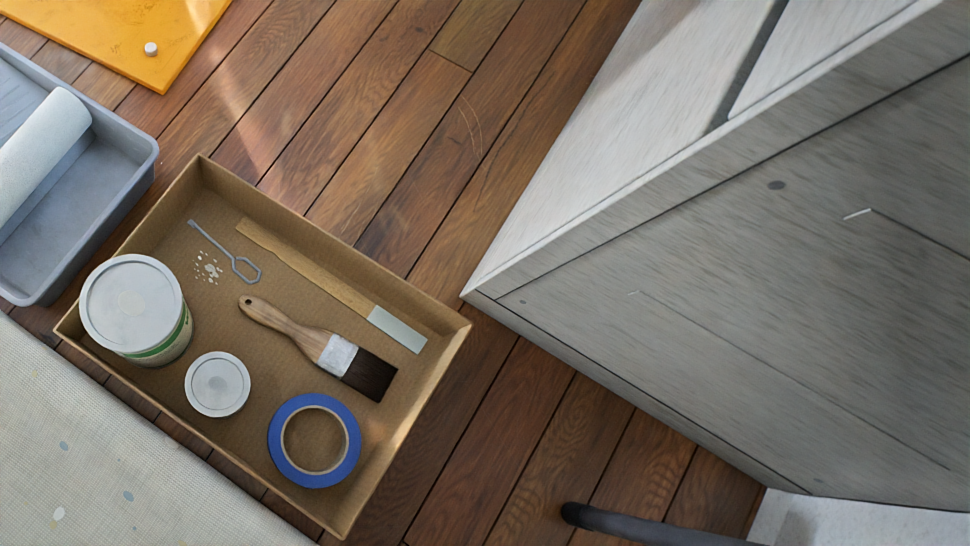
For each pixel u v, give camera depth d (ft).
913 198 0.784
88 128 2.067
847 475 1.437
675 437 1.797
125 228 2.011
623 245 1.216
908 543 1.352
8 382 1.713
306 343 1.827
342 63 2.204
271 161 2.084
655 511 1.735
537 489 1.755
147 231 1.823
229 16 2.270
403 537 1.723
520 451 1.787
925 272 0.863
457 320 1.689
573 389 1.842
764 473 1.685
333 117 2.136
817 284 1.000
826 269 0.963
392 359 1.859
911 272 0.876
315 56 2.214
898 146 0.741
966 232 0.780
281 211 1.799
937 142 0.711
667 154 1.012
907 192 0.782
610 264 1.296
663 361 1.503
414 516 1.746
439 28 2.249
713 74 1.051
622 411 1.821
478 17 2.262
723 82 0.984
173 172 2.073
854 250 0.903
